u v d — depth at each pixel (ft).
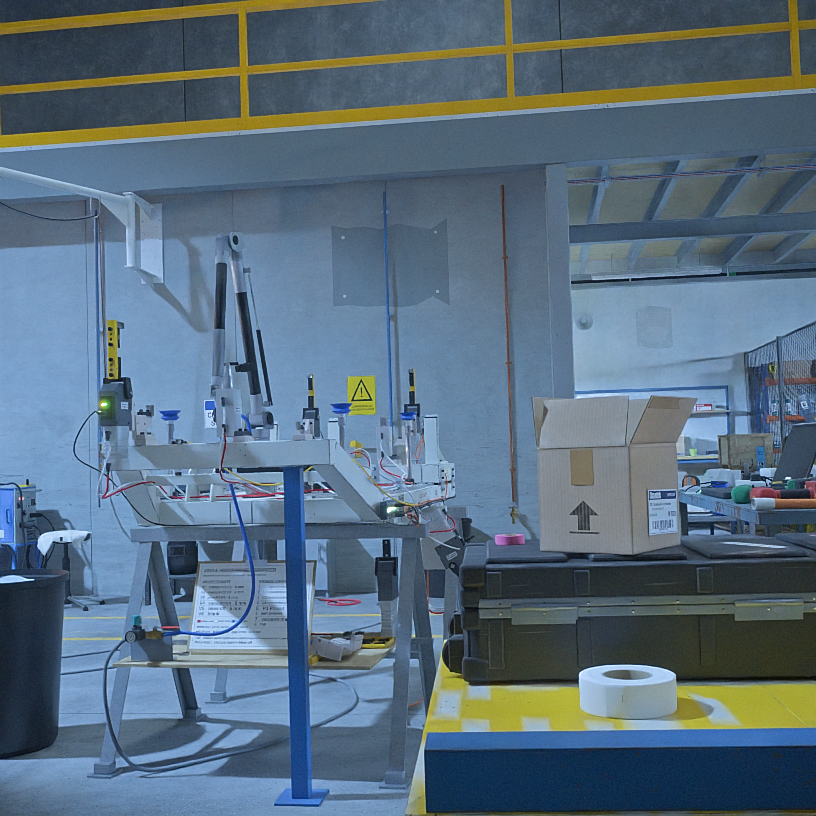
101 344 26.444
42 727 12.227
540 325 24.987
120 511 26.211
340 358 25.607
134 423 10.573
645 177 26.410
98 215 24.072
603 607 6.046
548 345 24.944
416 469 14.906
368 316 25.554
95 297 24.232
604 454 6.259
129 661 11.114
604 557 6.195
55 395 26.557
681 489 14.390
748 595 5.983
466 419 25.139
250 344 12.043
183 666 10.866
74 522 26.362
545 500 6.516
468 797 3.955
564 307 23.787
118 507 26.222
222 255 11.536
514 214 25.170
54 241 26.716
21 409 26.665
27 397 26.655
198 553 25.902
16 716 11.965
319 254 25.776
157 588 12.786
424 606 12.261
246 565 11.693
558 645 6.064
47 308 26.673
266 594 11.516
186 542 24.623
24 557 24.566
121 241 26.475
